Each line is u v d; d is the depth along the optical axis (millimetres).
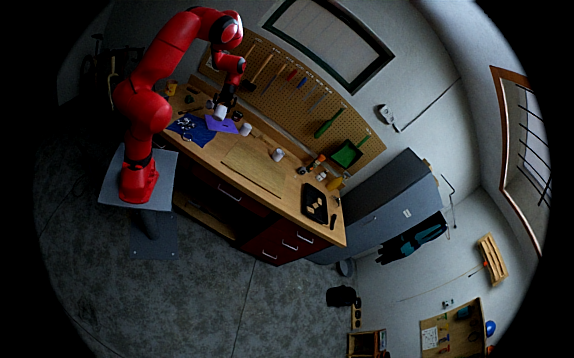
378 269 2078
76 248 311
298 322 1249
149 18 431
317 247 1114
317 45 826
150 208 433
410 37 535
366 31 660
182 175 1115
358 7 495
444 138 961
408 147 1112
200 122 821
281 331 1088
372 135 1117
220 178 779
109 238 618
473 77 396
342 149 1176
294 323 1219
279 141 1269
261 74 928
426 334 770
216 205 1375
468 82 489
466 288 731
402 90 836
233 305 1037
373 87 885
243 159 875
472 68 344
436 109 831
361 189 1402
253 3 549
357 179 1438
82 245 375
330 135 1182
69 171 410
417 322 1002
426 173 851
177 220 1173
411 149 1128
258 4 557
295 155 1338
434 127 935
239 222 1437
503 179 532
